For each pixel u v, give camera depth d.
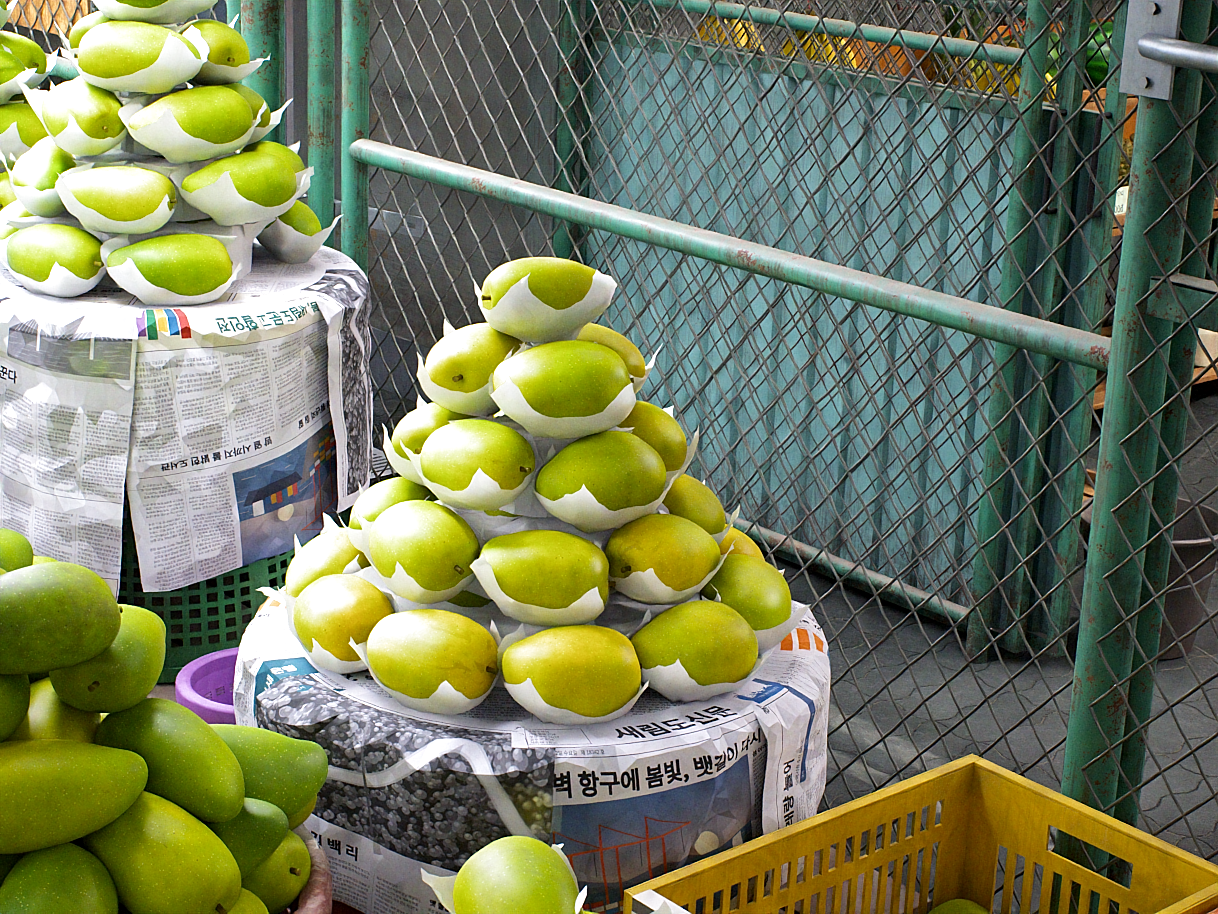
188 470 2.907
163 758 1.906
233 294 2.990
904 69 5.673
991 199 4.181
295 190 3.014
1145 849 2.297
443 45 5.522
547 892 1.669
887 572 4.546
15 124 3.366
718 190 4.753
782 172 4.513
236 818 1.931
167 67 2.914
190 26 2.988
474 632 2.274
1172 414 2.337
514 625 2.362
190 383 2.873
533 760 2.206
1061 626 4.282
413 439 2.434
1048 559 4.300
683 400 4.934
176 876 1.822
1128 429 2.288
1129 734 2.347
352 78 3.370
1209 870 2.239
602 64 4.947
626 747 2.235
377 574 2.480
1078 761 2.411
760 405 4.748
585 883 2.252
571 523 2.341
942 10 5.795
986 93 4.197
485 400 2.388
